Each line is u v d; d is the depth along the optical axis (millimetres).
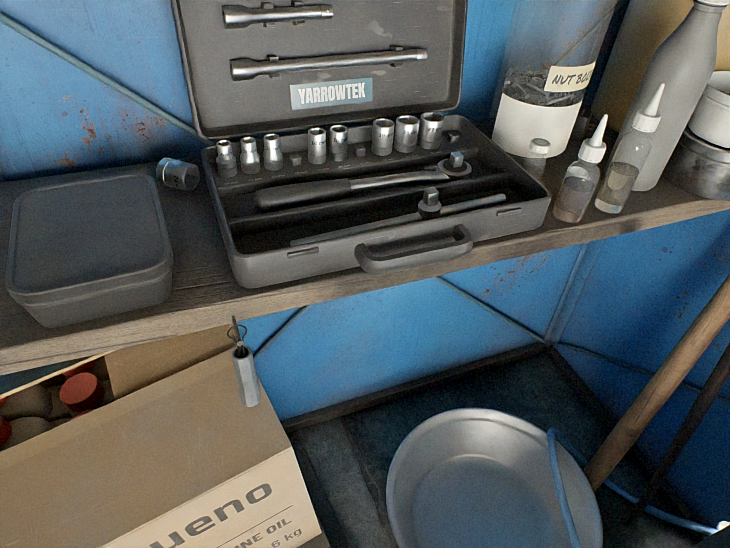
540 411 1267
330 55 640
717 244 883
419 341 1187
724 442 957
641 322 1080
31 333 442
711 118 617
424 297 1086
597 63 845
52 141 624
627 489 1127
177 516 540
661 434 1098
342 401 1236
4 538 517
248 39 598
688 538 1055
